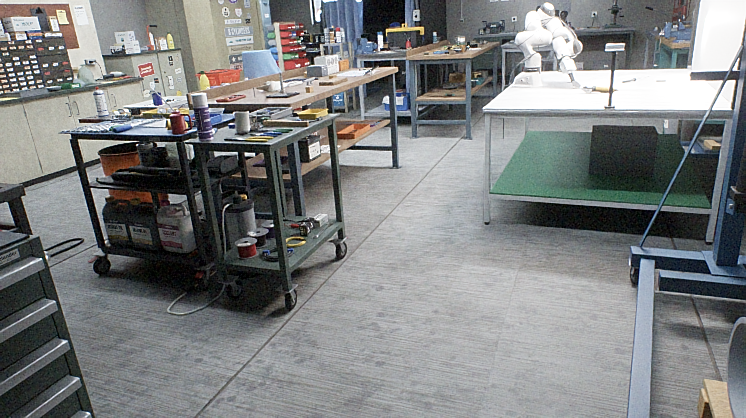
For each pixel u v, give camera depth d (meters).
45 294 1.080
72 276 3.083
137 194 3.527
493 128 6.145
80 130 2.772
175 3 8.078
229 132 2.503
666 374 1.953
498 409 1.839
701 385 1.886
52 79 5.591
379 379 2.032
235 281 2.674
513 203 3.757
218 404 1.956
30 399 1.064
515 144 5.364
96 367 2.223
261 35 7.988
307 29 11.119
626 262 2.805
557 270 2.770
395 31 6.983
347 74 4.215
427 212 3.698
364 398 1.936
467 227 3.396
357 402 1.918
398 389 1.970
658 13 8.753
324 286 2.769
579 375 1.979
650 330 1.934
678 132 4.397
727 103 2.818
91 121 3.517
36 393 1.075
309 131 2.557
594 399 1.855
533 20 3.837
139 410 1.953
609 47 2.807
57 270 3.176
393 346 2.228
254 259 2.575
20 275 0.994
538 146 4.333
